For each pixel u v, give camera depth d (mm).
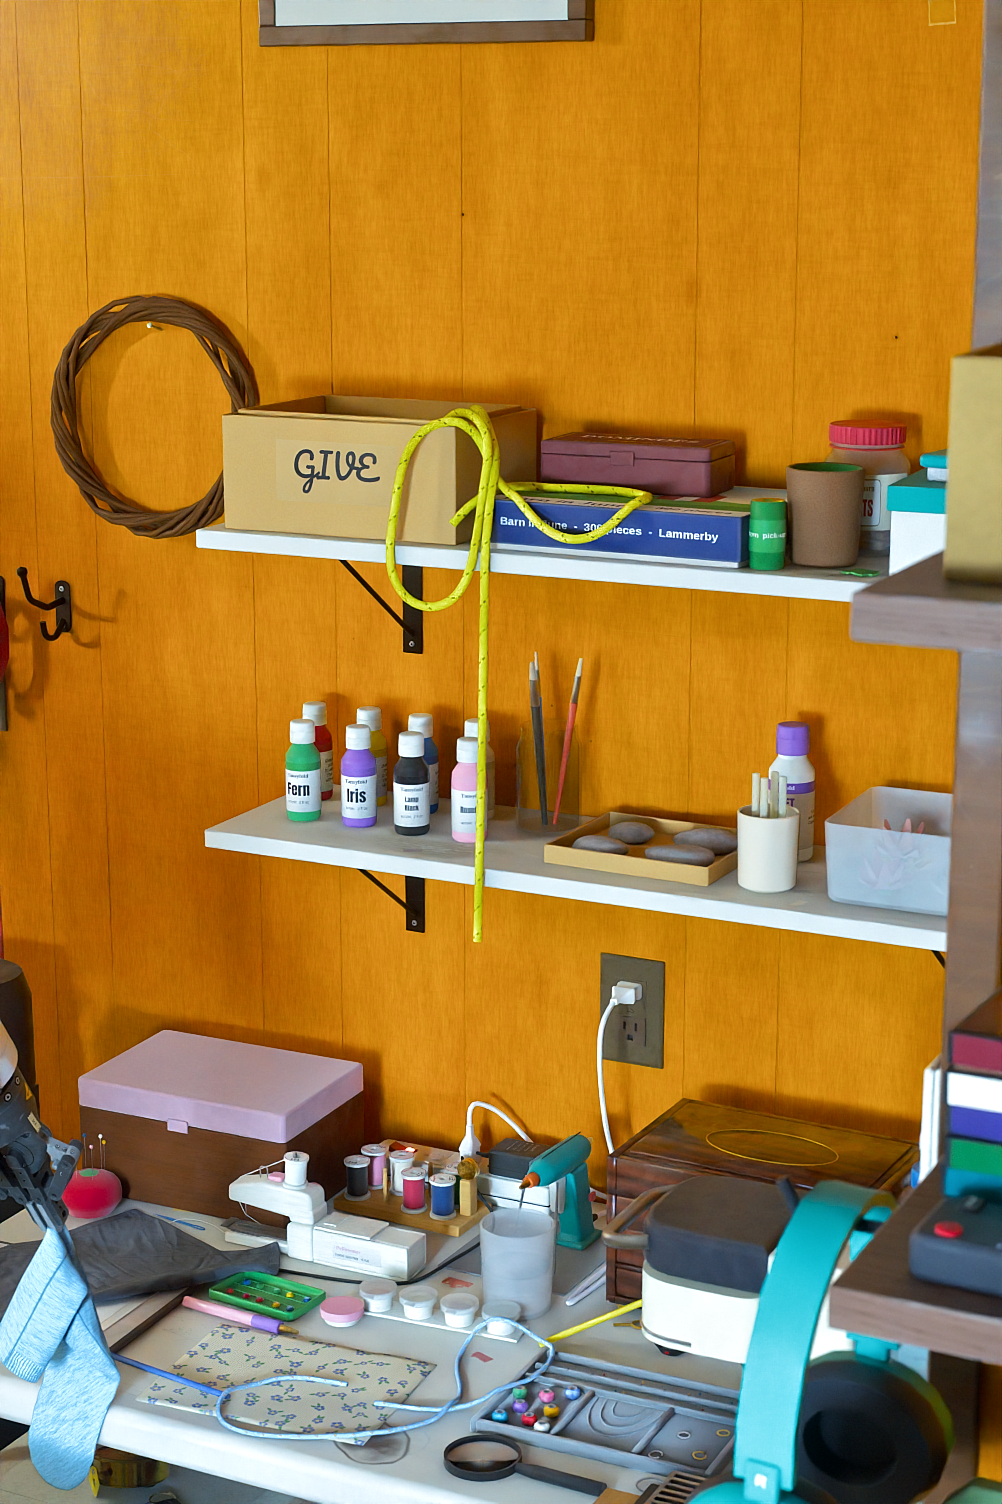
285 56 2595
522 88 2488
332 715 2736
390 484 2417
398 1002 2776
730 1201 1830
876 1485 1218
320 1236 2538
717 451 2384
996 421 964
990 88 1142
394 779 2544
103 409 2784
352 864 2501
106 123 2705
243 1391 2286
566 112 2473
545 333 2532
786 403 2436
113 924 2927
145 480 2779
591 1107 2696
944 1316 1009
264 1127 2605
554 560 2334
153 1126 2665
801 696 2493
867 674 2458
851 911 2302
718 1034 2611
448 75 2519
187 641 2799
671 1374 2322
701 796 2563
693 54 2404
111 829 2899
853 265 2379
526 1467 2142
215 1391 2275
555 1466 2162
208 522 2725
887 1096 2542
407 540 2422
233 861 2834
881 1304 1020
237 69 2622
